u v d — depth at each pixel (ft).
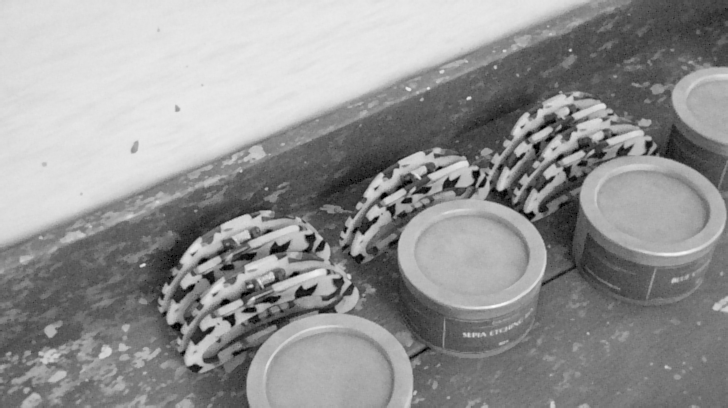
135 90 1.783
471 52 2.266
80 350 1.817
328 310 1.824
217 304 1.705
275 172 1.956
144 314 1.877
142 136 1.858
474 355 1.766
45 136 1.733
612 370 1.749
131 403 1.726
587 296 1.878
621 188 1.887
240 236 1.778
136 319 1.869
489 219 1.834
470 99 2.175
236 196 1.934
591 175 1.898
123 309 1.888
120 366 1.787
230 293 1.707
